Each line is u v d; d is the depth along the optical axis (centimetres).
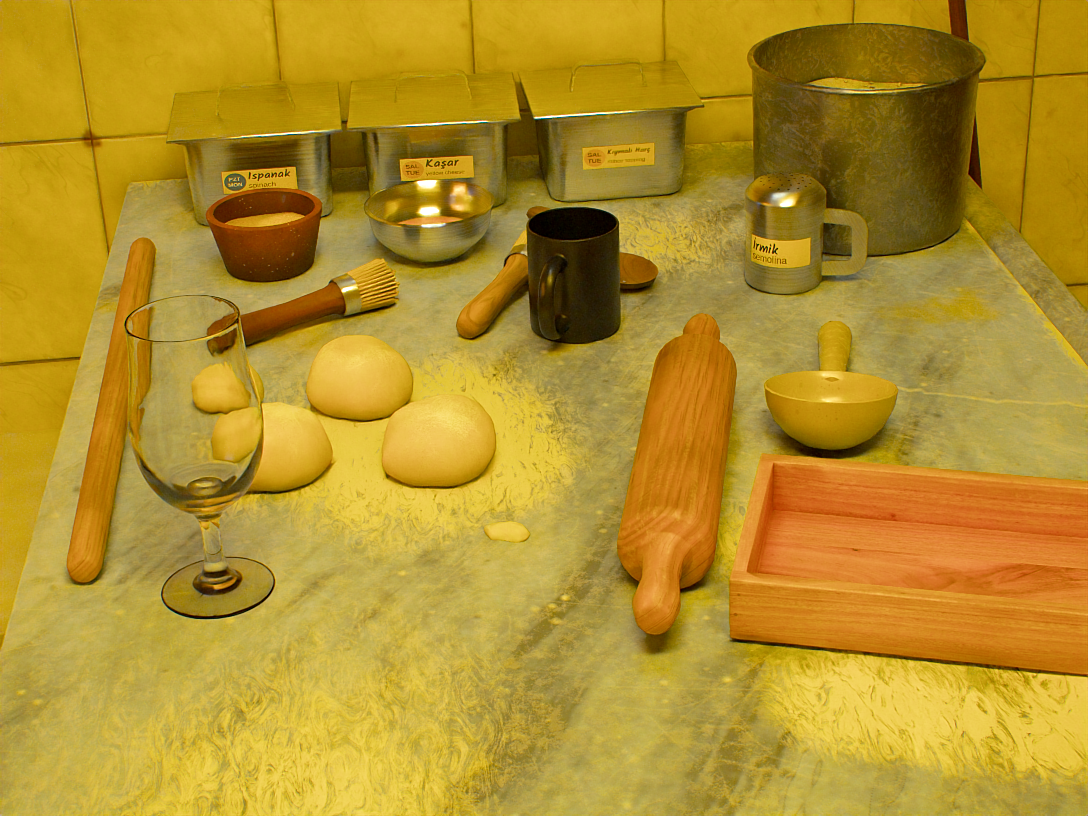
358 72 206.2
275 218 186.1
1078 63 214.0
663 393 144.3
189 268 186.2
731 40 208.7
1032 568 128.5
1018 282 176.4
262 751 116.7
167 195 204.7
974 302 172.4
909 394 156.5
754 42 209.1
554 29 206.2
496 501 143.1
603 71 204.6
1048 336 165.5
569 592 131.5
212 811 111.7
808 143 178.8
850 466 132.8
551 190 198.5
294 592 132.7
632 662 123.7
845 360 156.3
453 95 199.0
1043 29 211.8
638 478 133.7
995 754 113.9
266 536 139.7
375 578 134.0
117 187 209.3
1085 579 127.2
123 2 200.2
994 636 120.1
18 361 217.6
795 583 121.8
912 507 133.1
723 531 138.1
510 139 211.4
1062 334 165.9
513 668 123.6
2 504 199.6
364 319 173.8
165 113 206.1
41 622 130.5
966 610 119.5
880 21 209.5
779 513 135.7
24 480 204.1
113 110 205.4
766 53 189.9
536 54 207.2
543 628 127.6
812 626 123.0
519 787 112.7
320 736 117.8
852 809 109.8
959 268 179.5
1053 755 113.6
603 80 201.8
